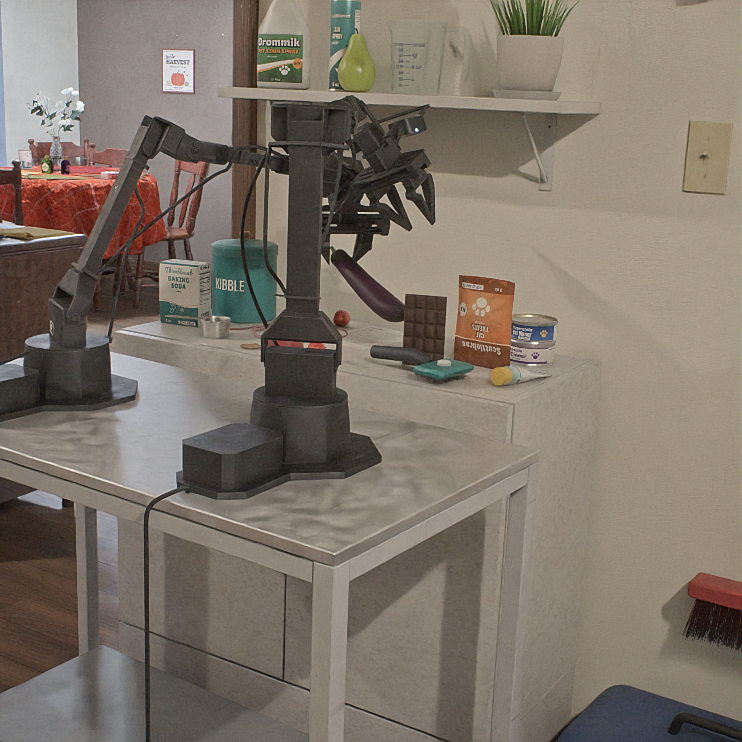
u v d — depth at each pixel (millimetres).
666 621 2059
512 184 2064
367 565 1251
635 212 1952
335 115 1415
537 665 1972
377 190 1828
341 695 1249
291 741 1779
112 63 7835
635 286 1976
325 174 1842
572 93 1973
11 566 3140
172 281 2150
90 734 1777
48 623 2822
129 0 7655
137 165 1708
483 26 2038
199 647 2134
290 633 2007
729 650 2006
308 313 1452
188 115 7566
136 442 1530
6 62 7487
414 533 1324
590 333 2036
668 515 2020
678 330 1950
